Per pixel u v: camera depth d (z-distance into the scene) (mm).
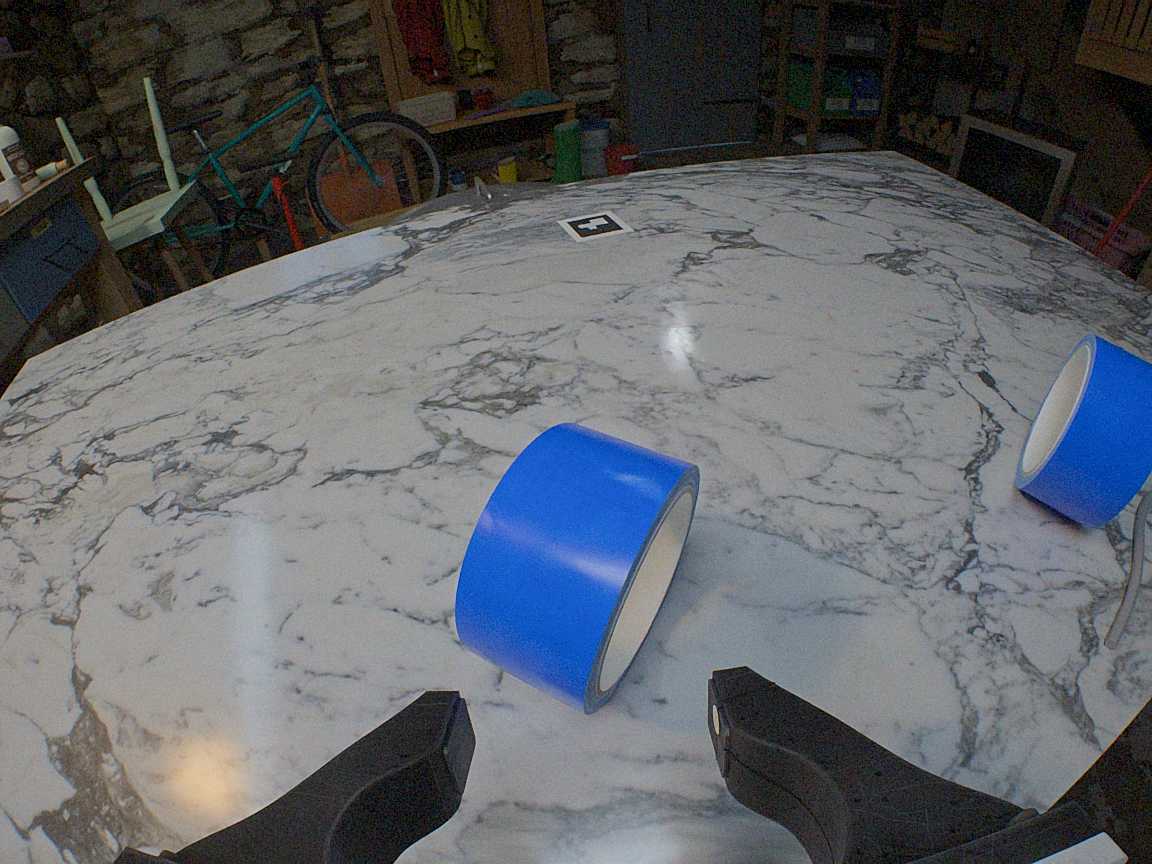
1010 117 1484
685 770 173
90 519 288
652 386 331
